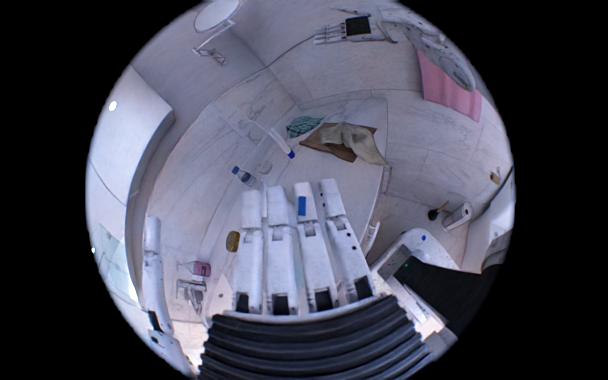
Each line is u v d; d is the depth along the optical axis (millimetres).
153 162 176
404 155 471
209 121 298
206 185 360
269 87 417
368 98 339
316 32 89
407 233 419
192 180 313
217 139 347
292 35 166
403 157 487
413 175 530
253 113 418
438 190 434
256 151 475
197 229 351
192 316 243
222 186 413
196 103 234
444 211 478
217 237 415
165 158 214
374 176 201
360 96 352
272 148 505
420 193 595
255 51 260
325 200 78
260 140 488
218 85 261
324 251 57
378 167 204
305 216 73
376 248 745
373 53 142
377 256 709
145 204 165
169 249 244
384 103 276
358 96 357
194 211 336
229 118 346
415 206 686
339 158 270
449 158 240
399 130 376
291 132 410
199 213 354
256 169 485
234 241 255
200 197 349
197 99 229
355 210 194
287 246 61
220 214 414
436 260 243
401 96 234
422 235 358
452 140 171
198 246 356
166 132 186
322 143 304
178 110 191
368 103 320
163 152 202
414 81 139
